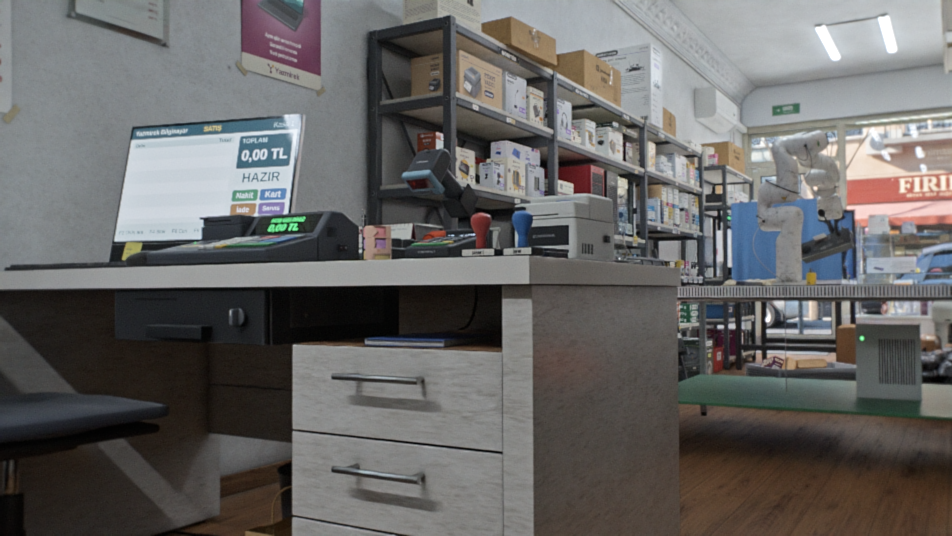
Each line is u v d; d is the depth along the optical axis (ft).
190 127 7.425
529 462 3.872
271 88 9.894
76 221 7.667
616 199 16.107
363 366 4.428
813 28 24.365
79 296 6.947
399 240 5.664
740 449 11.694
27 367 6.548
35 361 6.606
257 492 9.307
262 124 7.207
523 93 12.893
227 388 7.977
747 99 31.534
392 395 4.326
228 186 7.144
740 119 31.652
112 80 8.023
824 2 22.170
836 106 29.917
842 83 29.831
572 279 4.237
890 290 9.859
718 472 10.218
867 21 23.754
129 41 8.197
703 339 14.896
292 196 6.936
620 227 16.747
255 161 7.130
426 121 12.498
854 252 25.356
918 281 38.109
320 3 10.663
